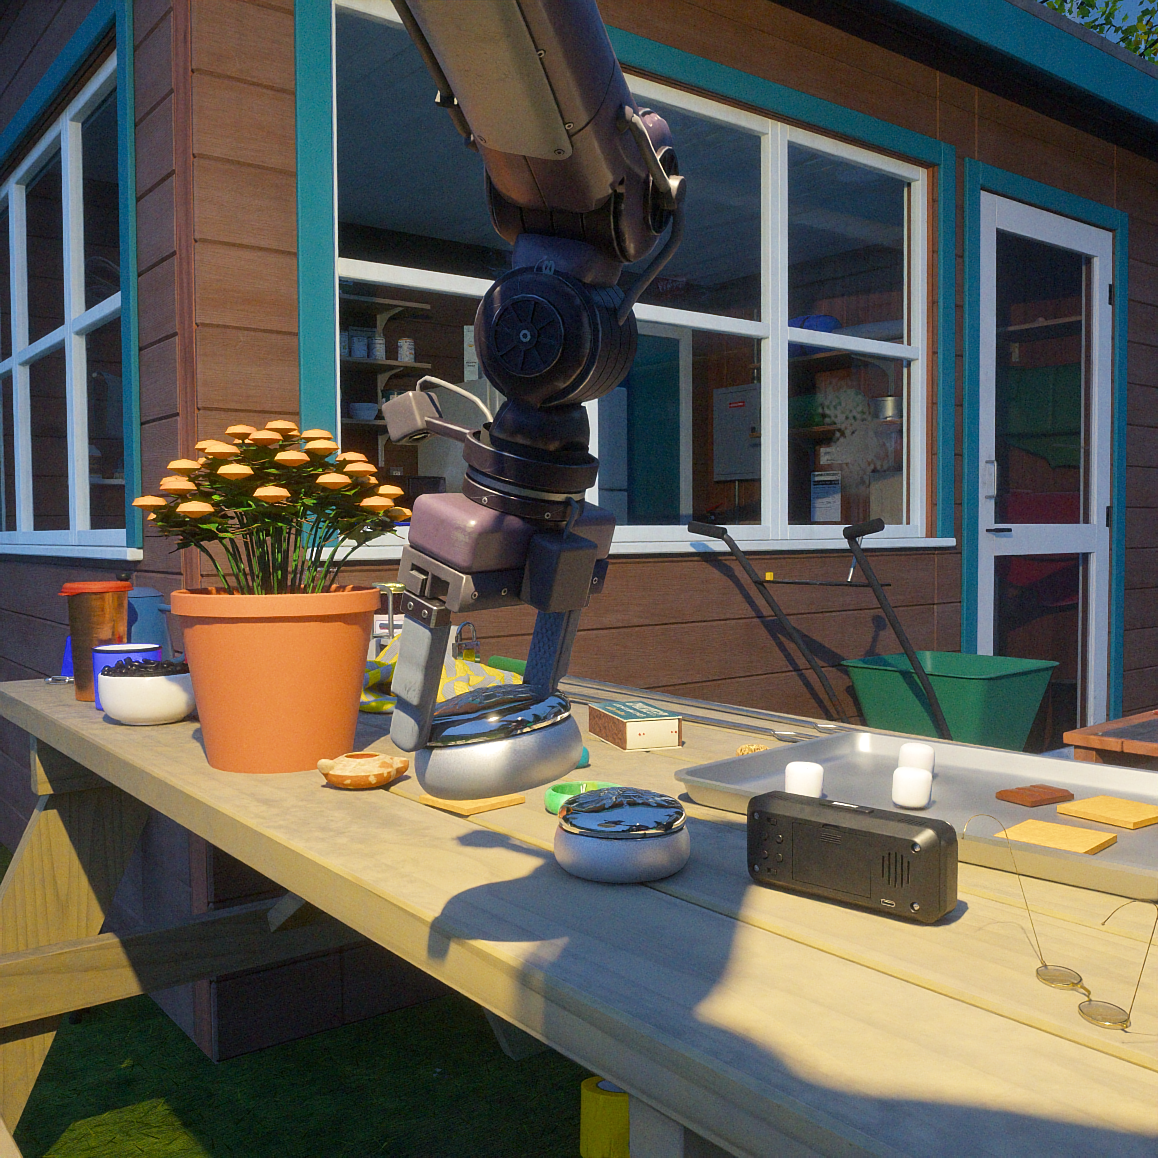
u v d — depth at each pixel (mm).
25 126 2948
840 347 3145
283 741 1071
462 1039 2179
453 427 605
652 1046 515
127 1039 2180
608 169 488
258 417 2089
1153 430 4201
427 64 451
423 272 2330
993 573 3589
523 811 924
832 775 1037
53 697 1585
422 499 560
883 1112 441
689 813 920
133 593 1652
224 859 2077
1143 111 3479
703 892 714
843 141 3119
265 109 2076
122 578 1680
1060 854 706
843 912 674
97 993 1590
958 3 2860
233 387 2058
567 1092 1969
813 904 689
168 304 2134
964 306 3425
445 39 407
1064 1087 458
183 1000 2210
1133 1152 409
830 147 3090
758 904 690
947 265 3350
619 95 469
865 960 602
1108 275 3975
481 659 2408
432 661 566
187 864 2159
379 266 2269
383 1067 2065
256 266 2077
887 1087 461
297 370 2133
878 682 2819
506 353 538
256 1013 2124
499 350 539
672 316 2755
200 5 1996
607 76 452
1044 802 916
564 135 455
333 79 2194
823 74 3011
